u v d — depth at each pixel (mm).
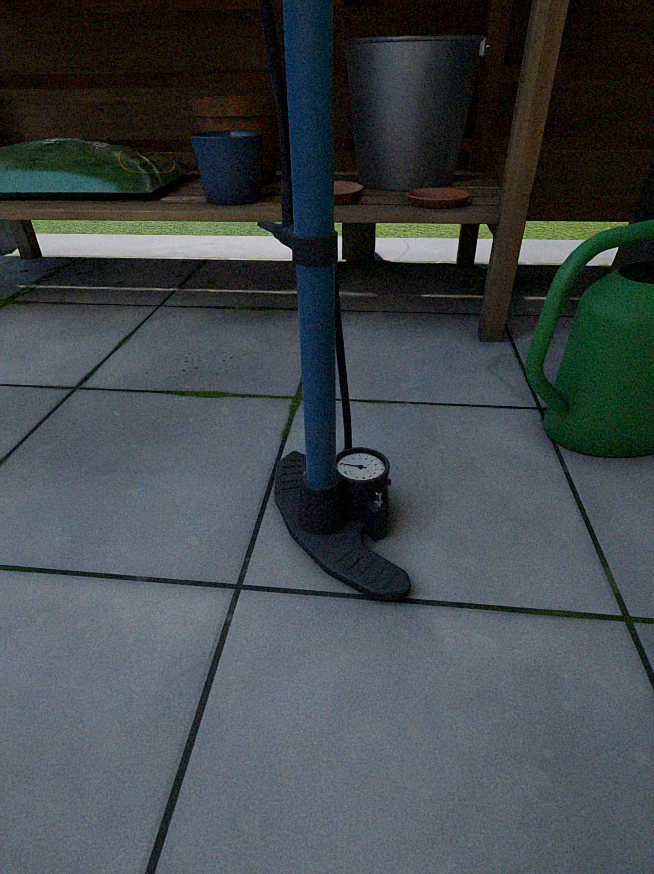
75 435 797
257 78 1397
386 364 972
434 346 1032
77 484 701
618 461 722
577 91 1247
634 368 648
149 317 1181
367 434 786
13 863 364
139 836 376
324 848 368
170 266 1493
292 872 357
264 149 1145
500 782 400
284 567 578
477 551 592
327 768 410
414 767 410
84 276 1432
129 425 818
